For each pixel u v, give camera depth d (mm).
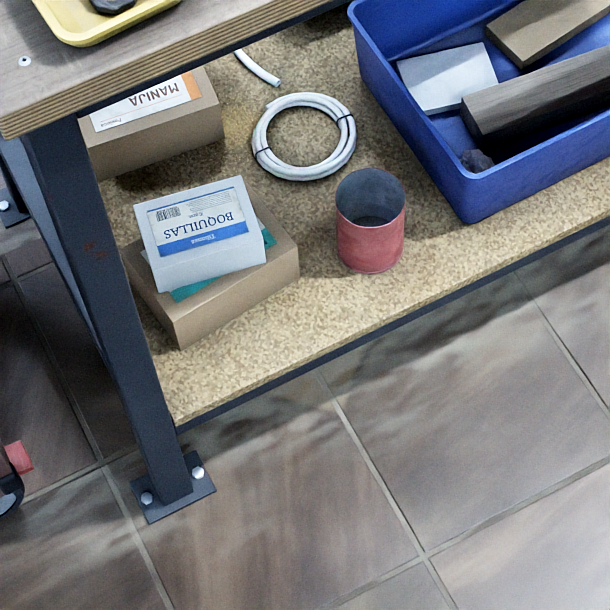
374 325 1525
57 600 1610
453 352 1742
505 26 1683
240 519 1648
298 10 992
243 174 1621
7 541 1647
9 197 1873
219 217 1452
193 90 1594
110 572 1623
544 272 1792
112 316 1239
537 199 1589
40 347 1769
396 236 1505
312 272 1555
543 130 1631
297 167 1606
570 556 1611
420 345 1749
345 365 1740
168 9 968
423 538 1628
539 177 1553
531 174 1534
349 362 1741
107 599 1608
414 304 1532
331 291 1542
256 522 1646
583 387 1712
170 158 1636
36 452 1700
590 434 1682
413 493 1655
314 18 1728
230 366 1502
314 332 1518
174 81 1601
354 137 1623
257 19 978
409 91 1649
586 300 1770
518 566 1608
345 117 1639
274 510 1652
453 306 1774
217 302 1478
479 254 1557
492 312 1767
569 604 1584
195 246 1436
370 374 1732
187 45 964
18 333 1780
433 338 1753
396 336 1756
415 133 1571
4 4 975
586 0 1697
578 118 1637
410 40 1681
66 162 1029
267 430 1702
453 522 1636
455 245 1564
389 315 1525
